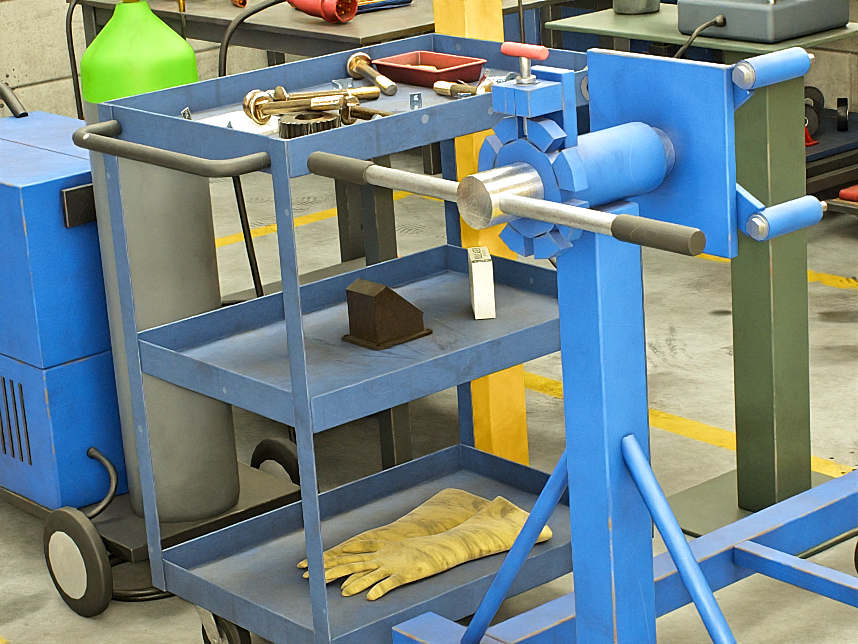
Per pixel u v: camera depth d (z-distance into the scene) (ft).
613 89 8.416
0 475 12.158
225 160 9.002
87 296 11.571
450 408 14.237
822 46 19.610
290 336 9.297
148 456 10.479
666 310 15.971
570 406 8.374
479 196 7.736
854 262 16.827
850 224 17.890
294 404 9.399
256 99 9.913
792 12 11.045
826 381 14.241
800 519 10.567
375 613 10.224
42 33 20.610
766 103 11.329
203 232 11.201
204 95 10.413
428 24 11.751
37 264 11.339
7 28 20.365
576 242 8.121
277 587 10.588
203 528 11.478
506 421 12.118
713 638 8.185
